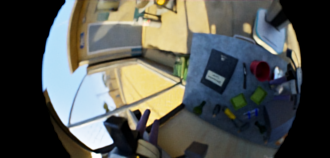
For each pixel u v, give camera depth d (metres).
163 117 0.459
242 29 0.623
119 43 1.987
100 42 1.466
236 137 0.280
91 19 0.859
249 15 0.432
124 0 1.310
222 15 0.754
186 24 1.250
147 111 0.157
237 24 0.650
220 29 0.873
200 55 0.417
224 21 0.776
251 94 0.238
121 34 1.909
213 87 0.387
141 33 2.436
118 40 1.918
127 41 2.175
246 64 0.244
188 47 1.371
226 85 0.330
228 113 0.318
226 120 0.358
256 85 0.213
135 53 2.558
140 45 2.611
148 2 0.905
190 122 0.469
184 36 1.362
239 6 0.476
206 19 0.964
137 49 2.559
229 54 0.299
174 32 1.497
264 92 0.172
